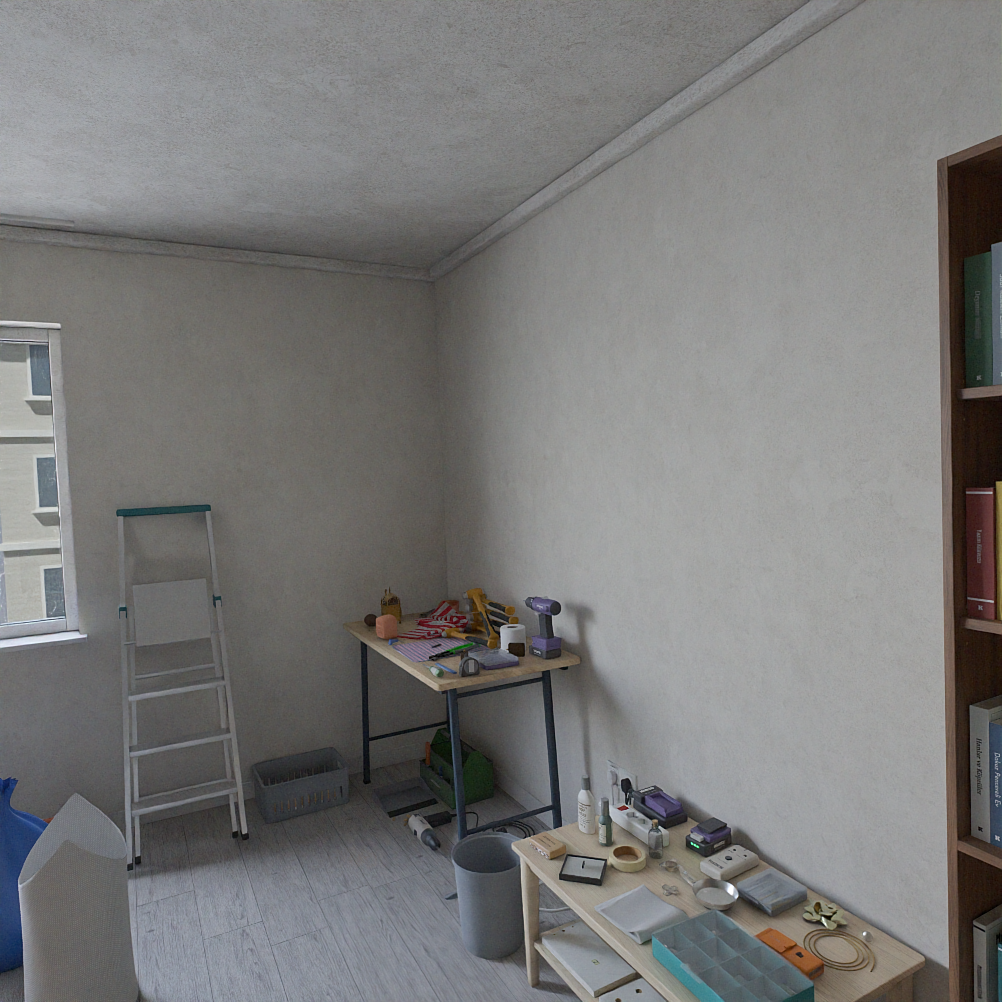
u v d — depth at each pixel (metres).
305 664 3.495
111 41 1.704
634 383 2.363
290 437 3.443
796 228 1.774
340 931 2.364
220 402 3.292
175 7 1.591
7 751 2.930
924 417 1.516
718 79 1.902
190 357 3.230
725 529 2.038
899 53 1.523
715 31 1.758
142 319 3.136
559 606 2.662
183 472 3.224
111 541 3.094
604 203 2.455
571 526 2.743
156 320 3.162
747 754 2.009
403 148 2.327
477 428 3.422
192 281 3.229
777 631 1.892
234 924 2.424
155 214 2.815
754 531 1.944
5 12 1.585
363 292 3.601
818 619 1.777
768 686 1.929
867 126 1.595
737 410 1.975
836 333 1.691
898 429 1.569
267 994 2.089
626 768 2.513
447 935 2.323
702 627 2.141
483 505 3.409
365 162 2.420
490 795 3.277
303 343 3.465
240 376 3.332
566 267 2.681
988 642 1.248
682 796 2.260
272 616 3.417
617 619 2.514
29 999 1.911
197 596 3.095
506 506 3.203
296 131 2.184
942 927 1.540
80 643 3.045
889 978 1.491
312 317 3.484
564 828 2.162
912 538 1.553
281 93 1.964
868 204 1.603
